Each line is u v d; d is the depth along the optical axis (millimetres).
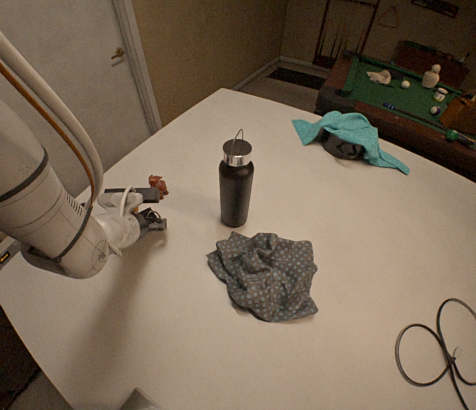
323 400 319
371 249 509
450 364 312
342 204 600
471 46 1823
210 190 637
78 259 191
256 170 687
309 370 355
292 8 2770
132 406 306
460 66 1919
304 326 408
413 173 685
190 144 774
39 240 154
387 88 1162
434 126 821
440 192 628
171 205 605
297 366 361
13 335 653
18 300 425
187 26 1439
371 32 2477
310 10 2672
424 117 951
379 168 698
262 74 3062
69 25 833
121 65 1226
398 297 429
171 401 326
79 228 191
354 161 718
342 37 2693
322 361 363
